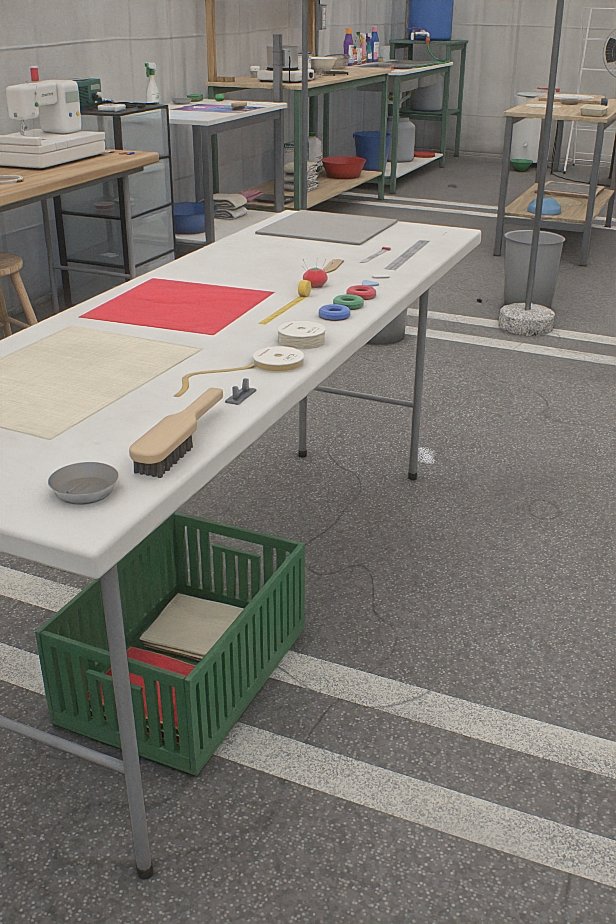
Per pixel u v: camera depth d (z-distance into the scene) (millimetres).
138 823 1456
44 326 1769
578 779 1719
